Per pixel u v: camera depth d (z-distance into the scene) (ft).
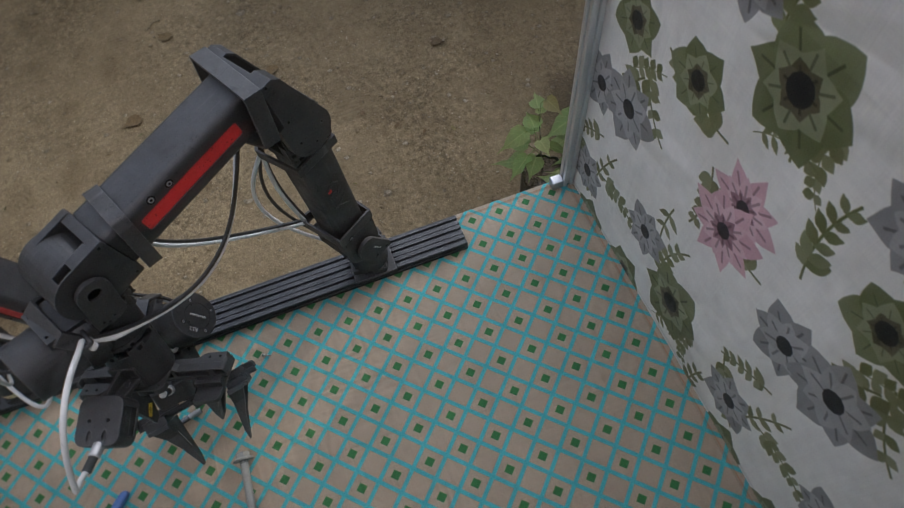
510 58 7.327
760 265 1.928
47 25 8.285
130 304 1.820
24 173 6.925
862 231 1.464
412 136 6.803
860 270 1.515
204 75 1.836
